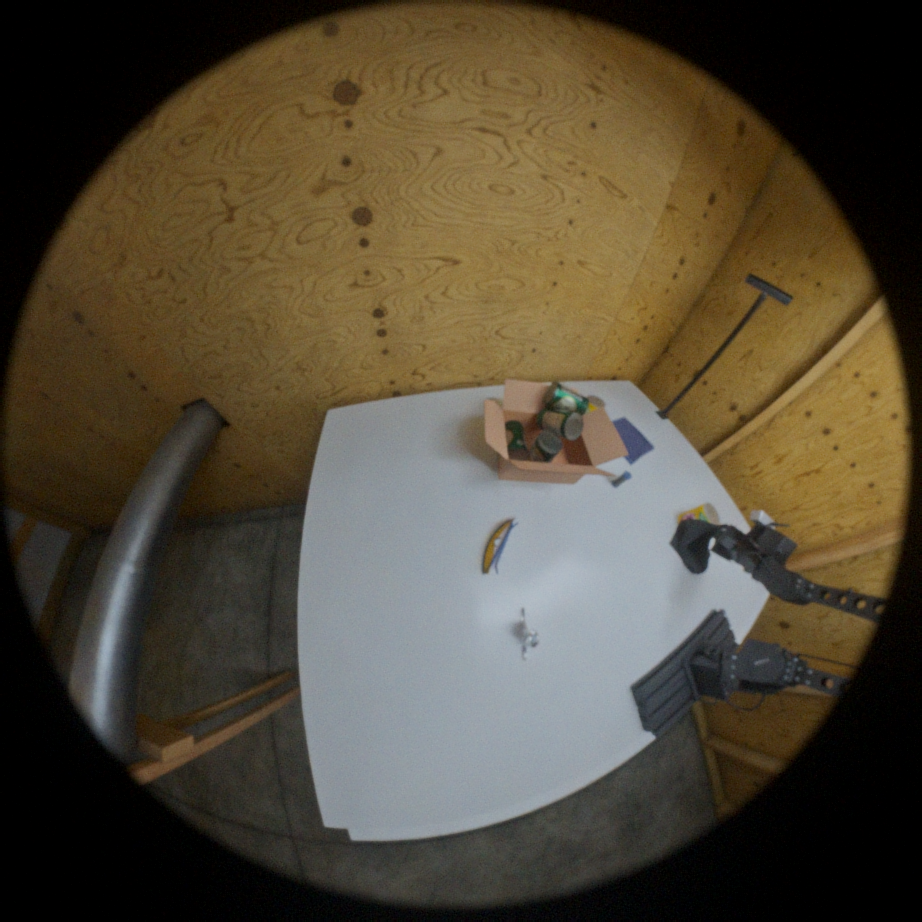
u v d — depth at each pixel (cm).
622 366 86.1
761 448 42.7
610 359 81.0
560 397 47.3
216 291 29.0
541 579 38.9
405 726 21.6
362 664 27.9
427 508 48.5
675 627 28.7
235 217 19.5
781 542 15.7
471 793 13.7
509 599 36.6
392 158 21.0
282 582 97.9
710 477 54.7
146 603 19.8
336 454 57.2
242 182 15.1
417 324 55.5
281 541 113.2
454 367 71.7
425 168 23.8
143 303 19.9
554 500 50.3
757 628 34.0
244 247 25.1
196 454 45.5
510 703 24.5
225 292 30.3
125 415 35.5
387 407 69.9
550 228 36.9
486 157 22.9
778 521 35.4
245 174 14.2
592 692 24.0
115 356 22.3
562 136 18.2
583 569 39.6
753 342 38.1
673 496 50.3
